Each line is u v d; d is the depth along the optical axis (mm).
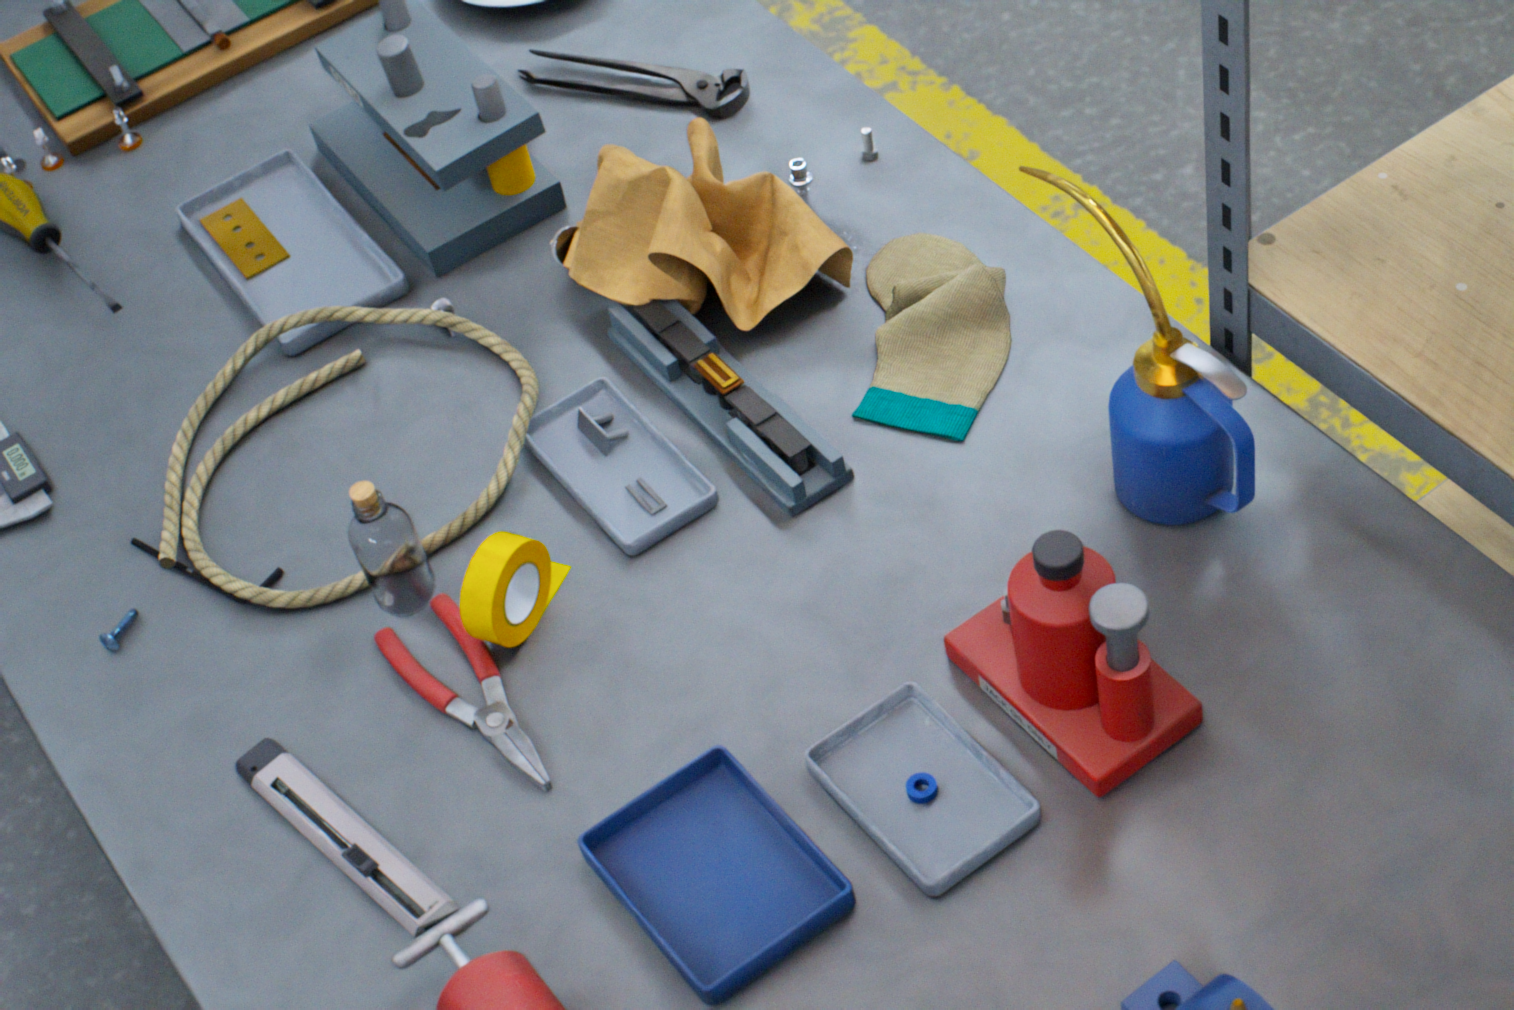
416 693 1305
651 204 1499
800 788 1257
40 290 1563
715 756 1257
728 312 1483
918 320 1490
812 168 1639
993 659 1296
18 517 1394
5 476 1414
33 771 2321
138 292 1559
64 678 1312
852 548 1383
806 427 1420
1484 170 1551
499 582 1288
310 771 1265
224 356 1511
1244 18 1314
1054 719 1265
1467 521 1877
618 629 1339
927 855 1222
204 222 1603
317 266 1571
